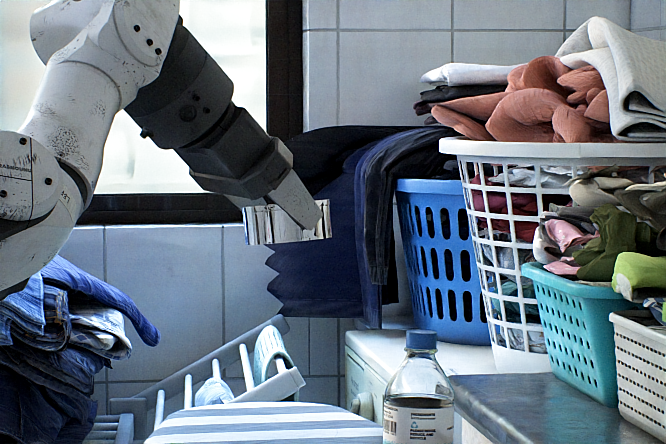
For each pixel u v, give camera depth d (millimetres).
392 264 2950
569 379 2032
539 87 2479
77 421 2569
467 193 2437
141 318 2707
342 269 2868
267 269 2976
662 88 2208
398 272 3012
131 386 2955
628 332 1788
